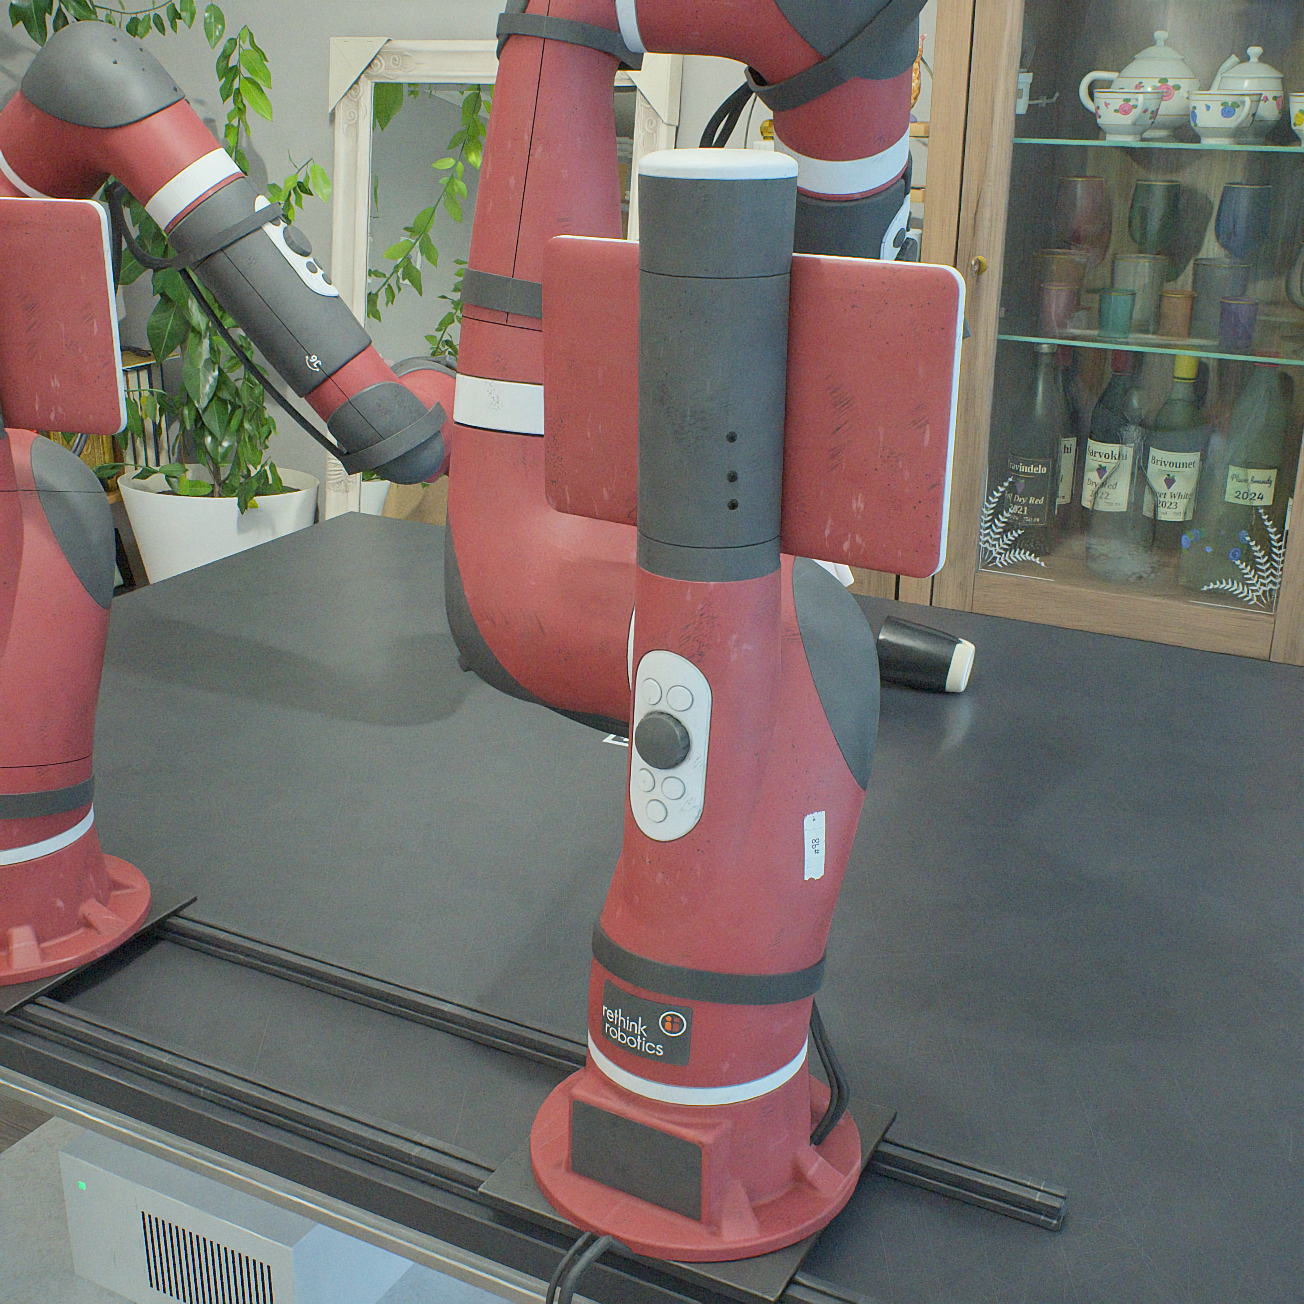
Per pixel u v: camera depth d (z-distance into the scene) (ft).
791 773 3.020
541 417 3.342
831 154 3.367
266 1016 4.024
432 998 4.006
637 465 3.062
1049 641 6.671
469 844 4.909
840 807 3.068
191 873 4.719
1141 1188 3.443
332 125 10.512
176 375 11.785
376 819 5.063
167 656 6.405
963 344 7.014
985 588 7.298
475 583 3.394
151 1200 5.931
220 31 8.940
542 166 3.246
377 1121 3.524
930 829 5.035
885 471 2.789
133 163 4.633
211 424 10.452
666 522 2.848
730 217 2.644
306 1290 5.754
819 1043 3.349
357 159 10.280
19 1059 3.930
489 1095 3.728
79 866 4.155
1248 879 4.747
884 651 6.051
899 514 2.800
